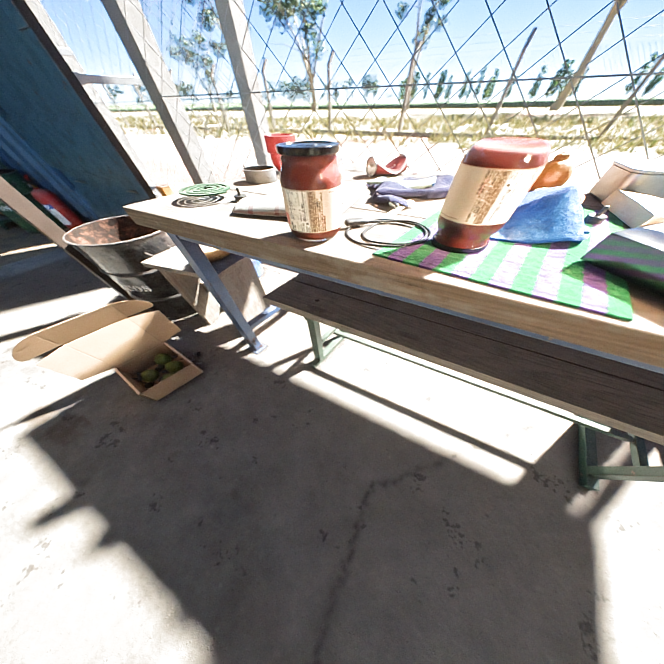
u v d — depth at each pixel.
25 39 0.830
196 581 0.557
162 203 0.493
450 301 0.276
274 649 0.485
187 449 0.771
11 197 0.817
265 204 0.409
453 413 0.845
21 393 0.934
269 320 1.226
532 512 0.639
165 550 0.596
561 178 0.466
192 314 1.268
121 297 1.396
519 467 0.718
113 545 0.605
